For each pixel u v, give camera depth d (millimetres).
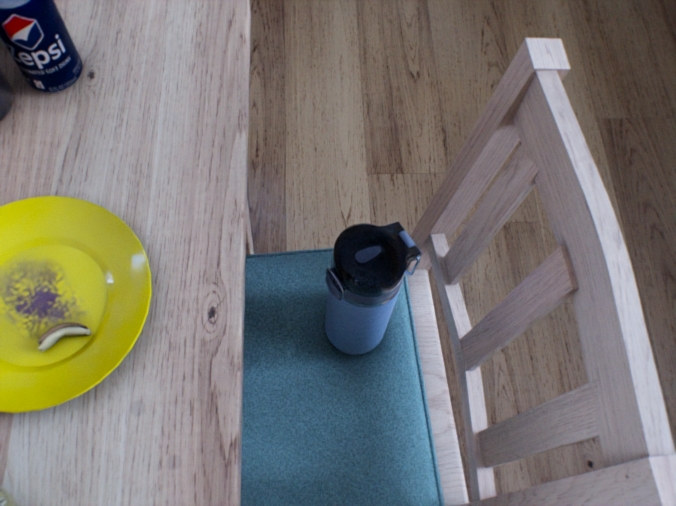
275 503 809
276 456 832
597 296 519
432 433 852
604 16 1752
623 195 1523
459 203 791
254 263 943
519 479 1257
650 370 467
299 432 845
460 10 1751
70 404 559
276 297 920
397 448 838
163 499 529
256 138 1569
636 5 1771
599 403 517
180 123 681
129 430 551
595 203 523
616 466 474
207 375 572
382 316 745
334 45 1693
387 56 1681
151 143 670
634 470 453
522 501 621
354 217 1485
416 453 837
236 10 747
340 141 1570
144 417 556
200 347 582
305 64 1665
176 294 602
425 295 953
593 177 533
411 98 1627
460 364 805
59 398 540
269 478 820
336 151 1558
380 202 1503
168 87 700
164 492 531
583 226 535
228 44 726
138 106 689
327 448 837
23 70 662
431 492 819
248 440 840
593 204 523
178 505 527
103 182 650
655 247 1468
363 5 1752
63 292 596
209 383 569
